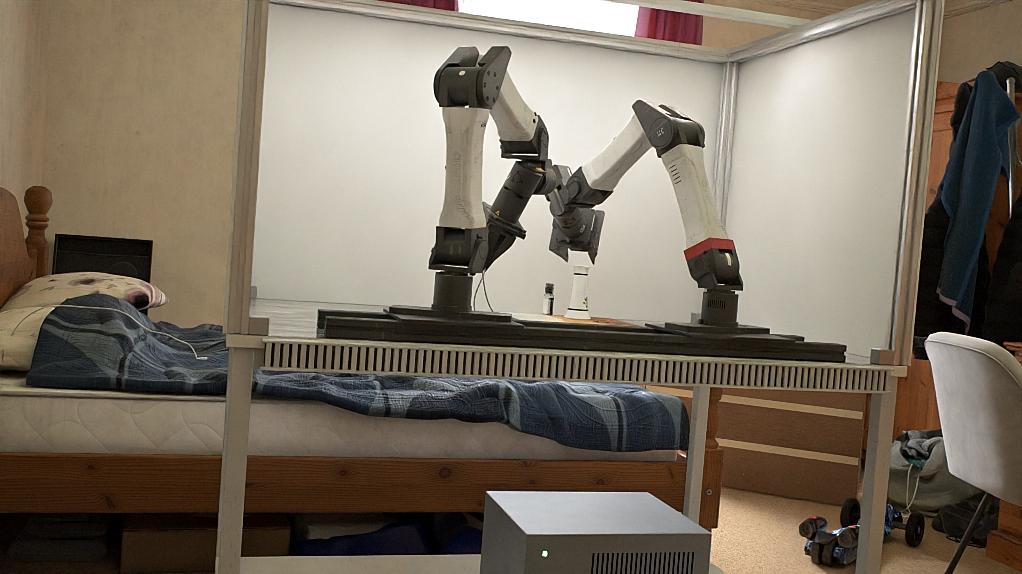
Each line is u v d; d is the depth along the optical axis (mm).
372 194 2283
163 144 4493
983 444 2585
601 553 1944
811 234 2121
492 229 1851
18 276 3317
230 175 4580
